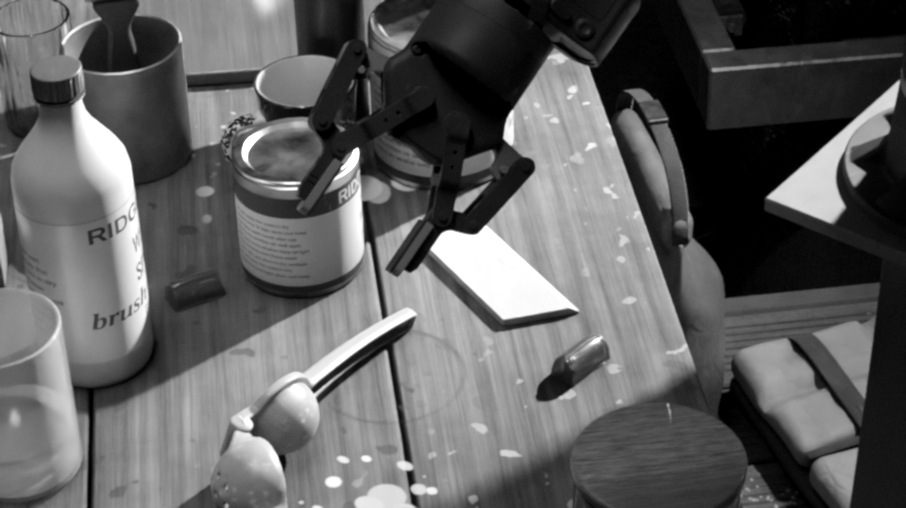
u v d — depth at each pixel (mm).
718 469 1112
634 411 1159
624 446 1134
